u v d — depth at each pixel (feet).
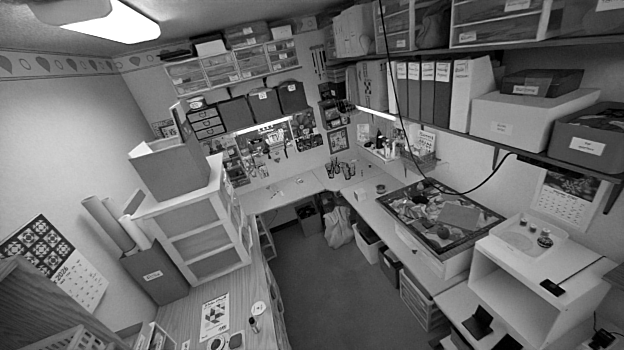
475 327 3.606
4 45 3.190
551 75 2.720
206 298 4.458
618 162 2.120
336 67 7.050
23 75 3.358
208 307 4.253
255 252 5.274
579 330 3.317
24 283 1.725
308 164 9.480
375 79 5.160
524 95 2.933
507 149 3.023
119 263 3.967
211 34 5.952
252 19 5.886
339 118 9.089
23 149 2.998
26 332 1.882
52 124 3.585
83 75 4.747
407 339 5.711
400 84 4.624
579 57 2.758
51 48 3.961
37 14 2.220
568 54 2.842
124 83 6.417
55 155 3.450
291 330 6.477
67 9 2.274
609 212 2.966
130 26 3.008
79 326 1.988
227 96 7.493
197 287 4.736
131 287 4.044
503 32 2.796
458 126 3.658
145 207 3.902
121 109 5.789
